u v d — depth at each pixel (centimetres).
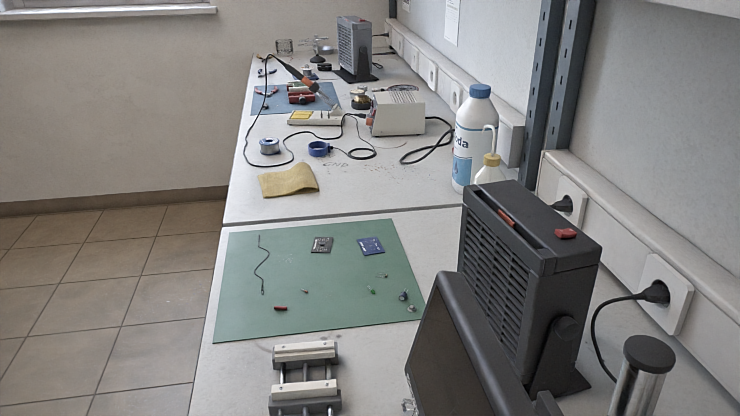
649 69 79.2
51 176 268.7
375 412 65.7
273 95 189.5
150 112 261.6
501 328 67.4
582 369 71.6
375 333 78.4
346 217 109.8
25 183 268.3
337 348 72.4
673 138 75.4
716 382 69.4
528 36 117.7
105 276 225.7
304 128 158.7
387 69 223.0
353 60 199.8
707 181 69.9
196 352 184.7
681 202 74.9
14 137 256.9
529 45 117.6
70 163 267.2
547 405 34.3
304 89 184.7
